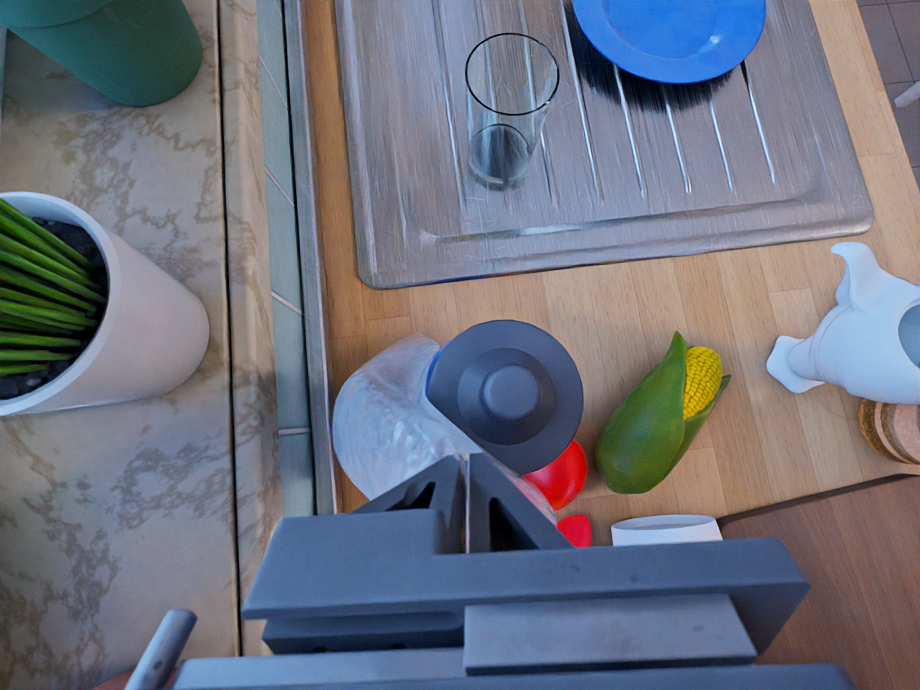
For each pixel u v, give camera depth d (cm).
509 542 11.4
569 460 30.1
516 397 14.3
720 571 6.4
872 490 35.2
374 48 42.6
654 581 6.4
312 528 7.7
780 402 37.9
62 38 20.2
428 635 7.1
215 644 20.9
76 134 25.3
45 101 25.7
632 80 43.5
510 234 39.8
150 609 21.1
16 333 15.5
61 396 15.8
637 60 41.9
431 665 6.4
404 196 40.2
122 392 18.8
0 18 18.7
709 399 32.6
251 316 23.9
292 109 39.1
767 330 39.0
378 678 6.3
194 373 23.1
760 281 39.8
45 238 15.0
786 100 43.6
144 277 17.8
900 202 41.6
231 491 22.2
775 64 44.3
